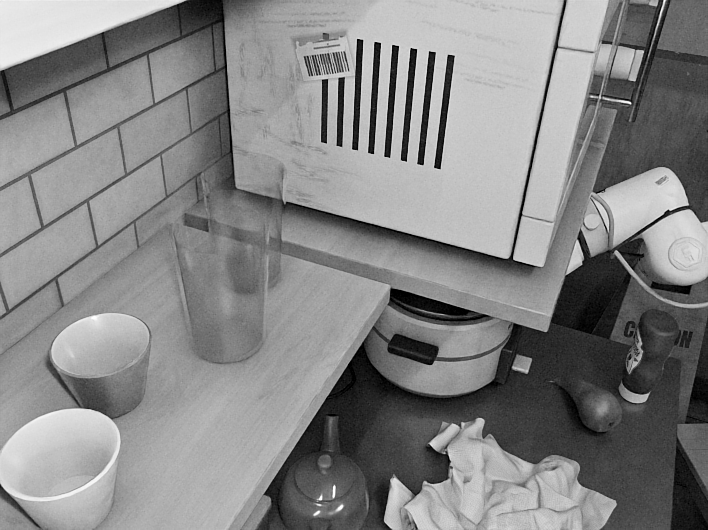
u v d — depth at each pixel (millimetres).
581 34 506
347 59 593
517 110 555
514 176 586
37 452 410
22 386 499
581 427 1043
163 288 600
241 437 468
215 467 447
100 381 441
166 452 455
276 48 615
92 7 178
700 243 815
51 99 510
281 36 607
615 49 826
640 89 786
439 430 1008
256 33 616
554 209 586
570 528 820
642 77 778
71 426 417
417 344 987
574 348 1191
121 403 466
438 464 976
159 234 670
